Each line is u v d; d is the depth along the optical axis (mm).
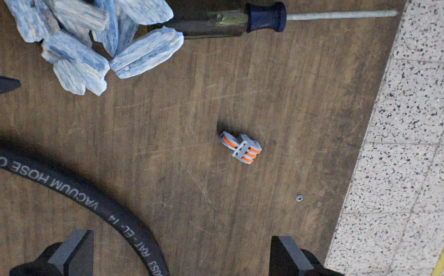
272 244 174
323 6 378
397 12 377
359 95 426
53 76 356
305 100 416
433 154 1667
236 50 379
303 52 393
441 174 1723
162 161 413
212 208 450
